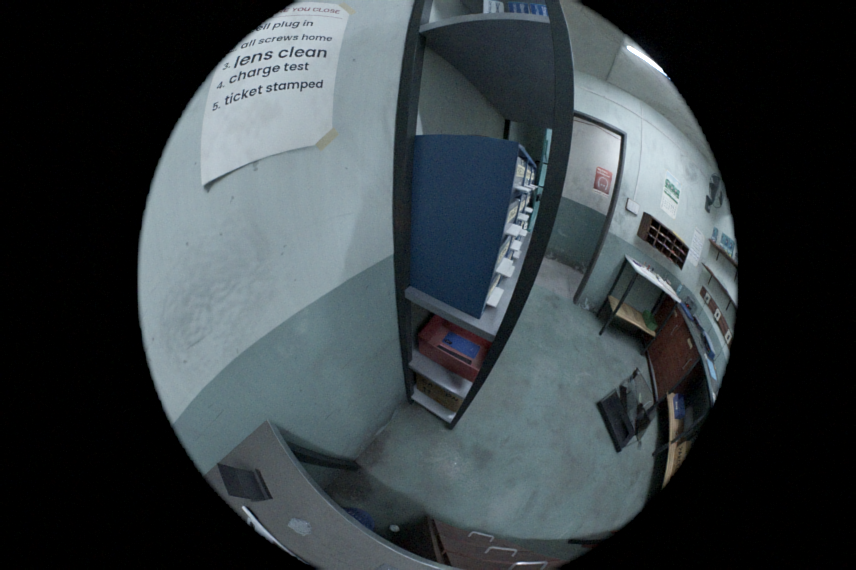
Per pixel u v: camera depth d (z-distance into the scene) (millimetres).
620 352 1235
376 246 396
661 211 791
